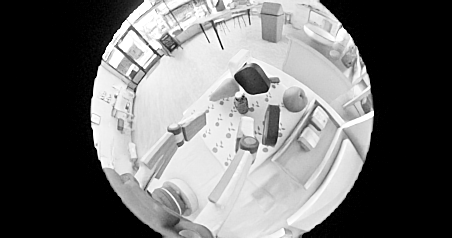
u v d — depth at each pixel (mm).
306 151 205
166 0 879
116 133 1095
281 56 1227
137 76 2417
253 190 211
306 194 154
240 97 213
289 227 105
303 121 218
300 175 185
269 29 1167
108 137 773
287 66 534
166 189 183
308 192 154
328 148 180
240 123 74
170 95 1517
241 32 1779
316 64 316
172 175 280
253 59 375
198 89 1359
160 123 1356
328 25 176
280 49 1291
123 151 1097
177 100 1409
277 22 936
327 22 163
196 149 296
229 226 162
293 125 247
